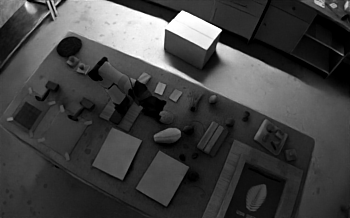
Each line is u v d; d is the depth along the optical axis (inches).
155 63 109.52
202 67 109.52
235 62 113.18
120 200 51.76
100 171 53.73
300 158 58.31
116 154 55.28
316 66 111.14
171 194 52.31
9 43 100.51
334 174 92.21
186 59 109.79
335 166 93.84
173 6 118.46
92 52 67.77
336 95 110.29
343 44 101.17
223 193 53.11
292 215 51.89
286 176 54.16
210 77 108.38
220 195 52.87
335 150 97.16
